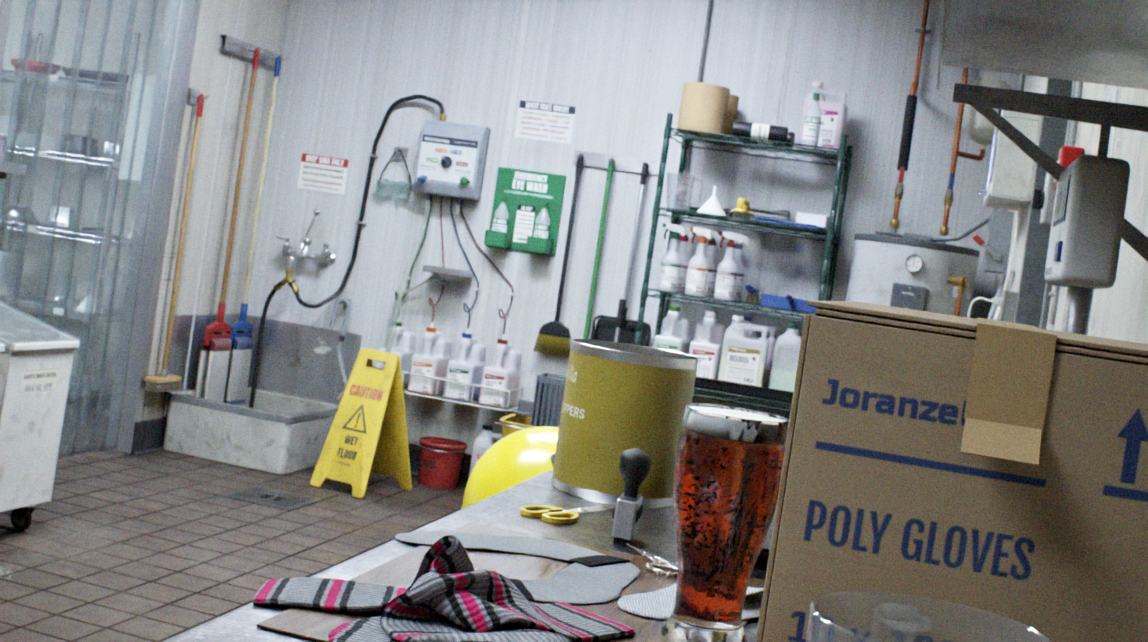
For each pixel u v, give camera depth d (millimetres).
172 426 6040
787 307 5771
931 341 842
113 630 3506
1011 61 1537
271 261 6640
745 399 6095
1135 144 2033
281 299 6621
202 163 6111
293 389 6586
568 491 1629
